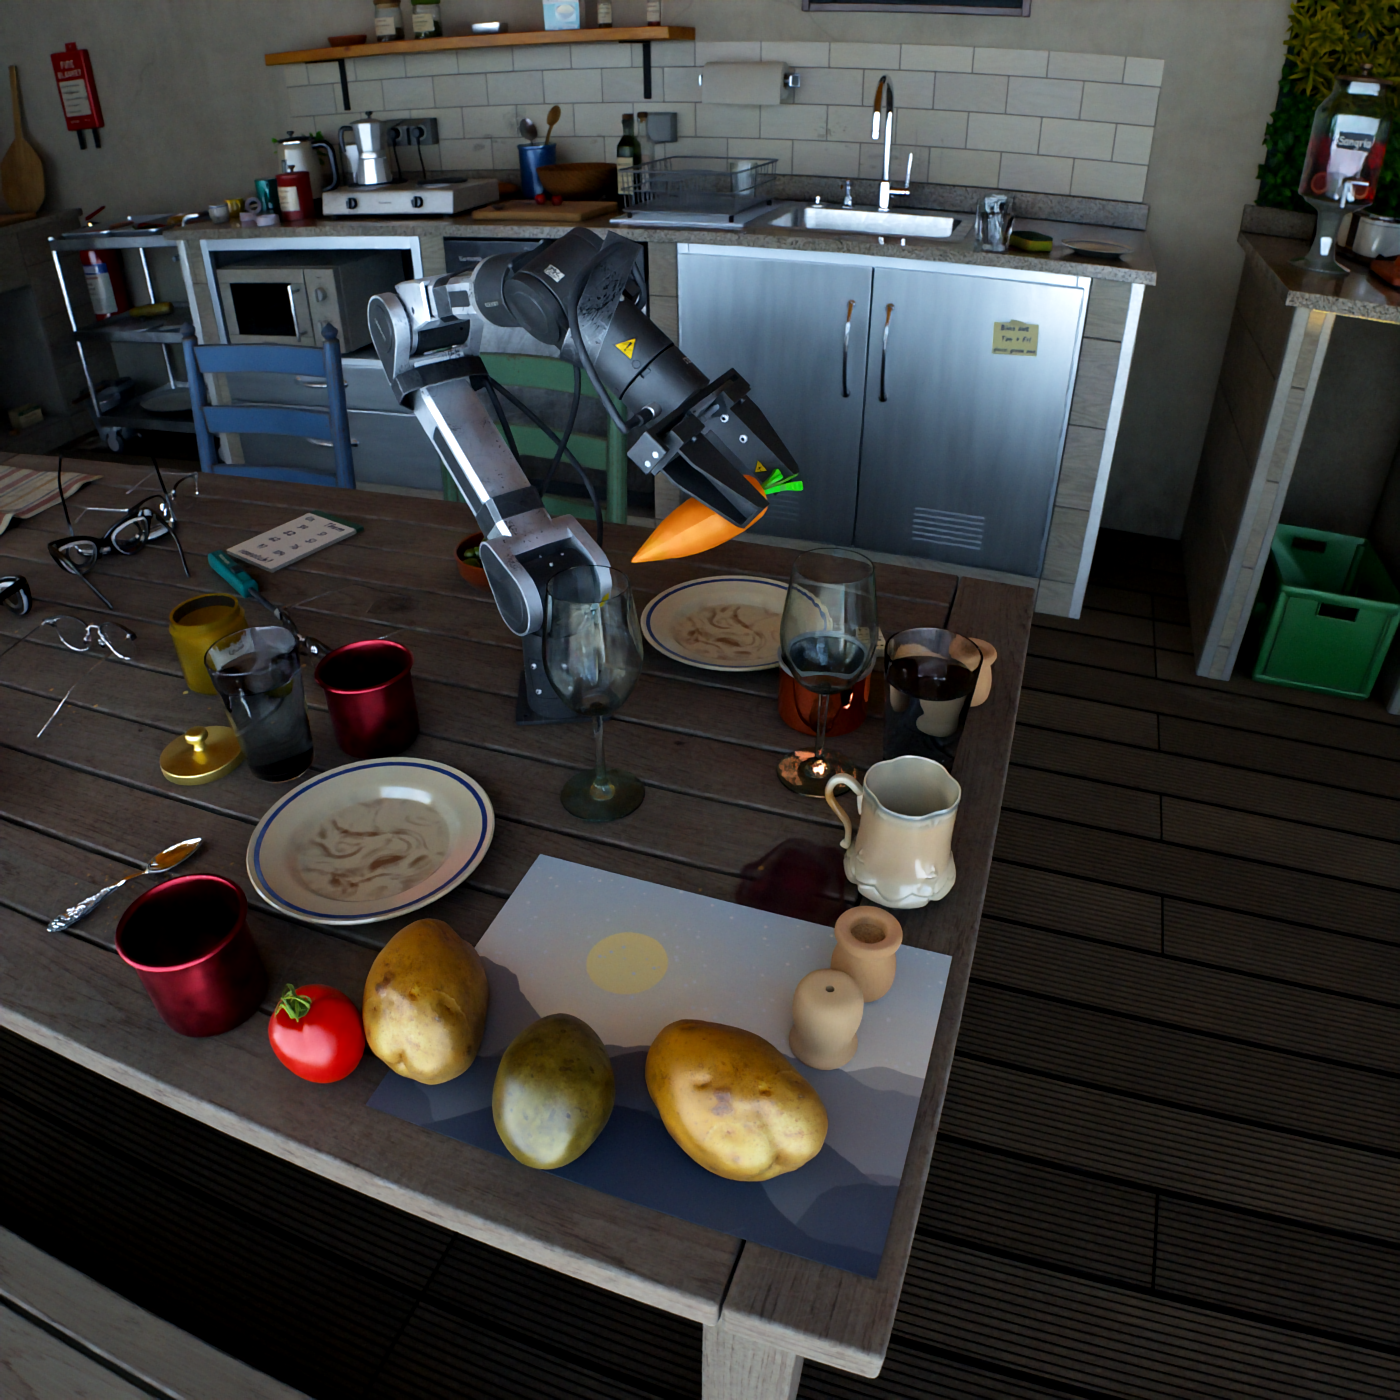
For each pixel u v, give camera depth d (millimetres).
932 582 1180
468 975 631
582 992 695
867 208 2711
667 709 976
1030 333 2244
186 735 898
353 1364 1156
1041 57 2429
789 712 931
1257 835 1917
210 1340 1172
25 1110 1440
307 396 3067
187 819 852
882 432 2509
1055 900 1795
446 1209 567
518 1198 571
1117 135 2469
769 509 2741
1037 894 1808
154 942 675
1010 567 2584
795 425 2581
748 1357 636
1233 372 2498
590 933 740
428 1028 596
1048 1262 1250
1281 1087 1445
